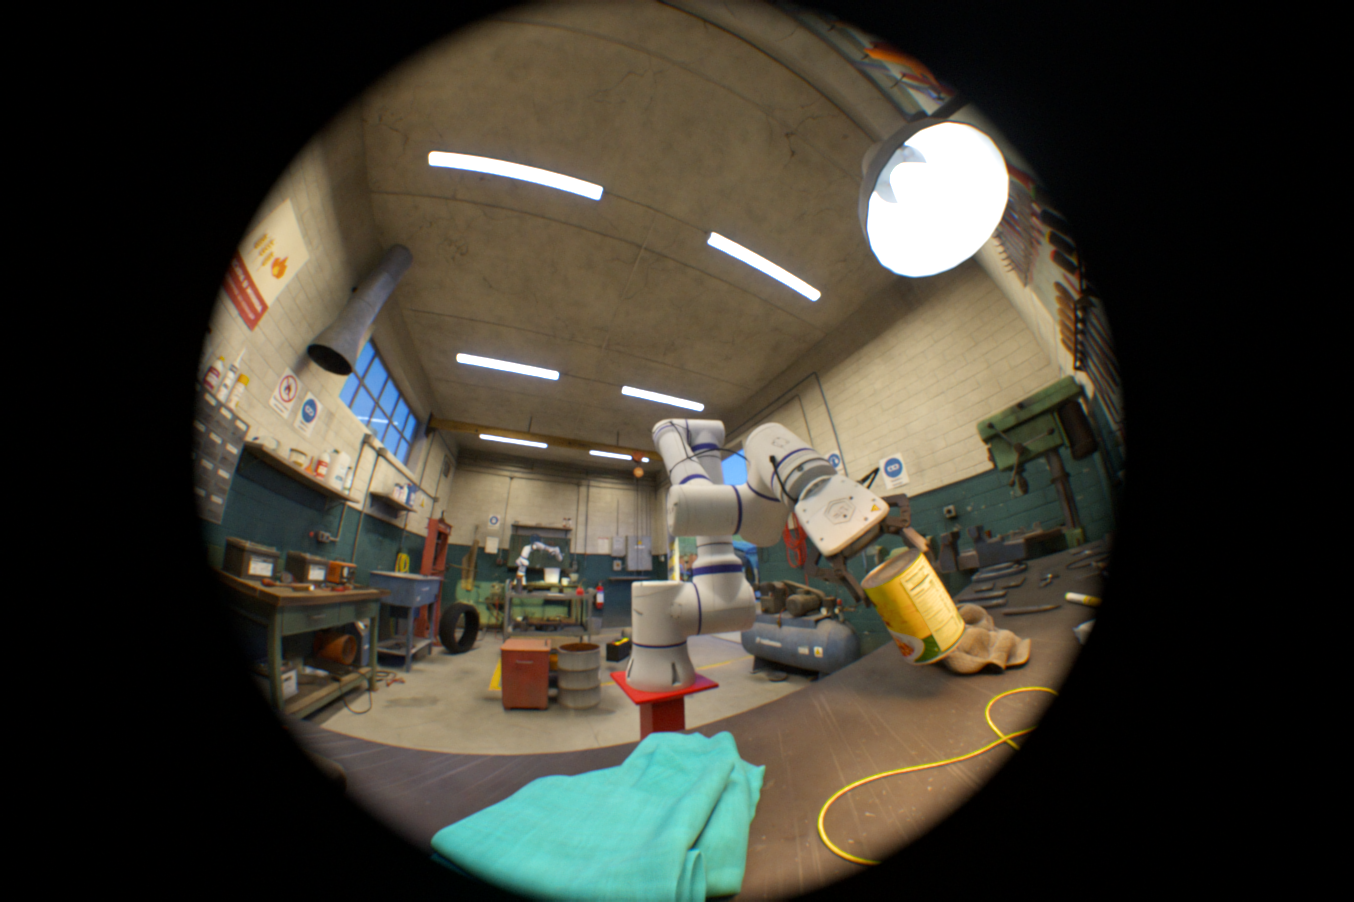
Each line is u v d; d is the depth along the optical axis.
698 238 1.905
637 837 0.082
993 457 1.016
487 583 4.504
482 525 4.846
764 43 0.645
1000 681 0.148
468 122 1.007
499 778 0.136
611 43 0.746
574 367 3.241
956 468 1.553
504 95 0.919
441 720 1.230
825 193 1.501
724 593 0.759
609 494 6.122
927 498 1.724
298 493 1.210
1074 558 0.369
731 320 2.657
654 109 1.108
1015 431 0.902
